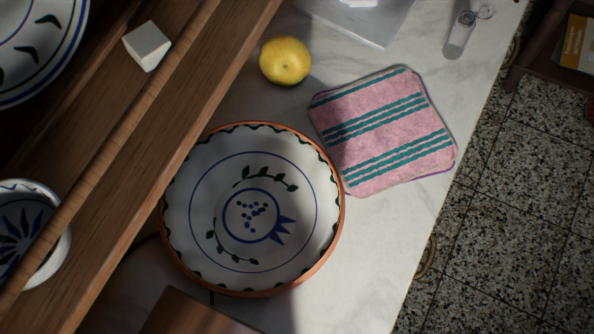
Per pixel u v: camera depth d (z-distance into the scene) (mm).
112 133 398
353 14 1030
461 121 963
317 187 858
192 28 434
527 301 1789
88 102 501
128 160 480
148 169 477
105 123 493
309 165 865
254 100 974
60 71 510
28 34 488
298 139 869
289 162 882
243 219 878
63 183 471
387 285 853
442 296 1790
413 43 1023
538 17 2006
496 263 1833
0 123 492
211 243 848
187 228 832
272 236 868
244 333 605
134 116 405
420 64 1006
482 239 1863
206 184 875
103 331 823
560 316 1773
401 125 954
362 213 897
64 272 443
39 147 483
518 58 1929
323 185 850
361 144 940
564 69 1925
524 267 1830
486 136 2009
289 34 1027
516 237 1868
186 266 787
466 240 1861
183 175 848
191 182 858
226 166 887
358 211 898
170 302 617
